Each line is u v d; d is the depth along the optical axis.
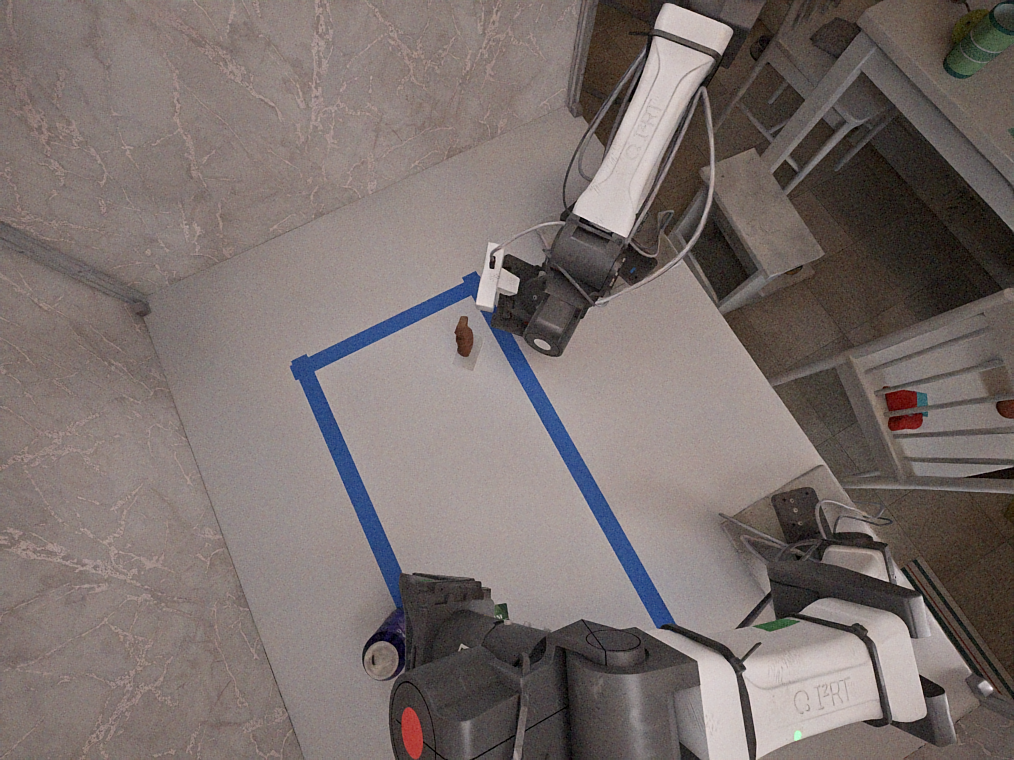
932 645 0.624
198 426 0.704
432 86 0.666
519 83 0.743
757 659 0.240
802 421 1.553
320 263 0.770
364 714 0.608
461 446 0.694
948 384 1.116
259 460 0.691
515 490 0.678
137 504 0.545
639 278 0.736
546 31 0.678
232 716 0.523
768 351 1.614
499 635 0.290
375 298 0.754
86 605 0.428
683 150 1.819
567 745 0.240
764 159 1.475
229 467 0.689
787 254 1.154
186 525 0.605
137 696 0.431
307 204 0.752
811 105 1.254
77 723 0.373
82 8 0.410
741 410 0.705
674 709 0.218
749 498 0.673
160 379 0.710
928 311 1.647
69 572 0.428
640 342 0.733
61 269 0.616
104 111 0.490
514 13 0.625
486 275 0.541
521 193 0.801
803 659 0.246
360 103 0.633
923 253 1.703
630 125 0.382
